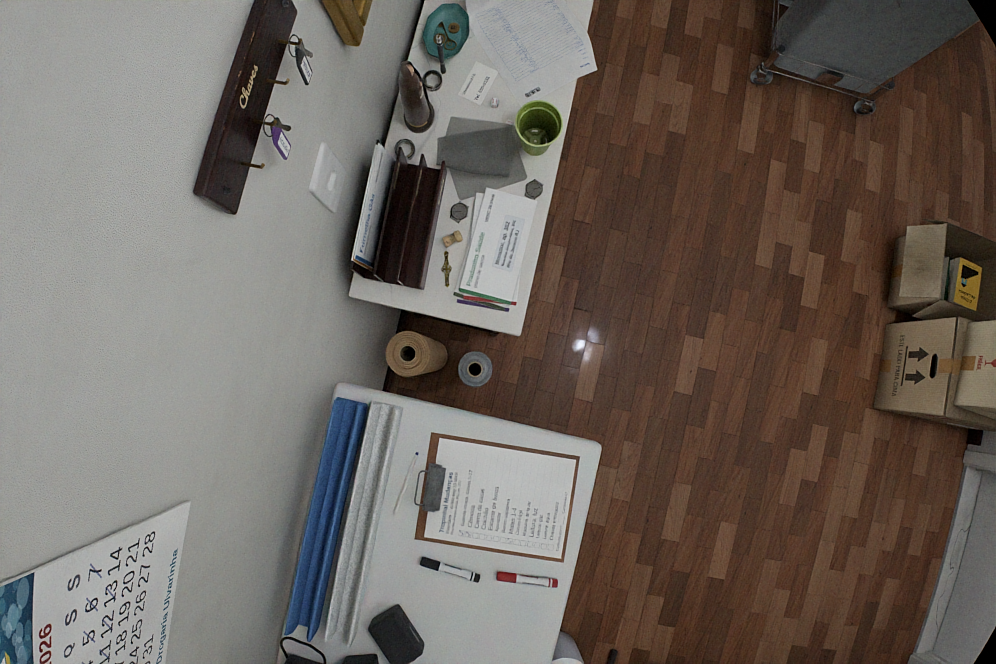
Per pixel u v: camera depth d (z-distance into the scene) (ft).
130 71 1.195
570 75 3.438
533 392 5.950
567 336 5.982
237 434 2.345
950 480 5.874
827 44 5.063
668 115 6.108
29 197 0.993
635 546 5.860
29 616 1.133
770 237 6.031
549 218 6.050
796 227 6.037
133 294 1.432
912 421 5.915
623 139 6.094
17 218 0.974
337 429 3.406
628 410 5.937
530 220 3.353
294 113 2.182
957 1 3.632
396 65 3.481
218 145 1.604
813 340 5.969
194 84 1.468
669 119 6.105
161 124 1.373
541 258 6.027
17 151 0.928
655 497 5.887
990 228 6.035
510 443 3.517
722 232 6.036
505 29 3.457
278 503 3.110
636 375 5.956
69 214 1.123
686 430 5.924
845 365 5.953
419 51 3.453
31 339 1.084
